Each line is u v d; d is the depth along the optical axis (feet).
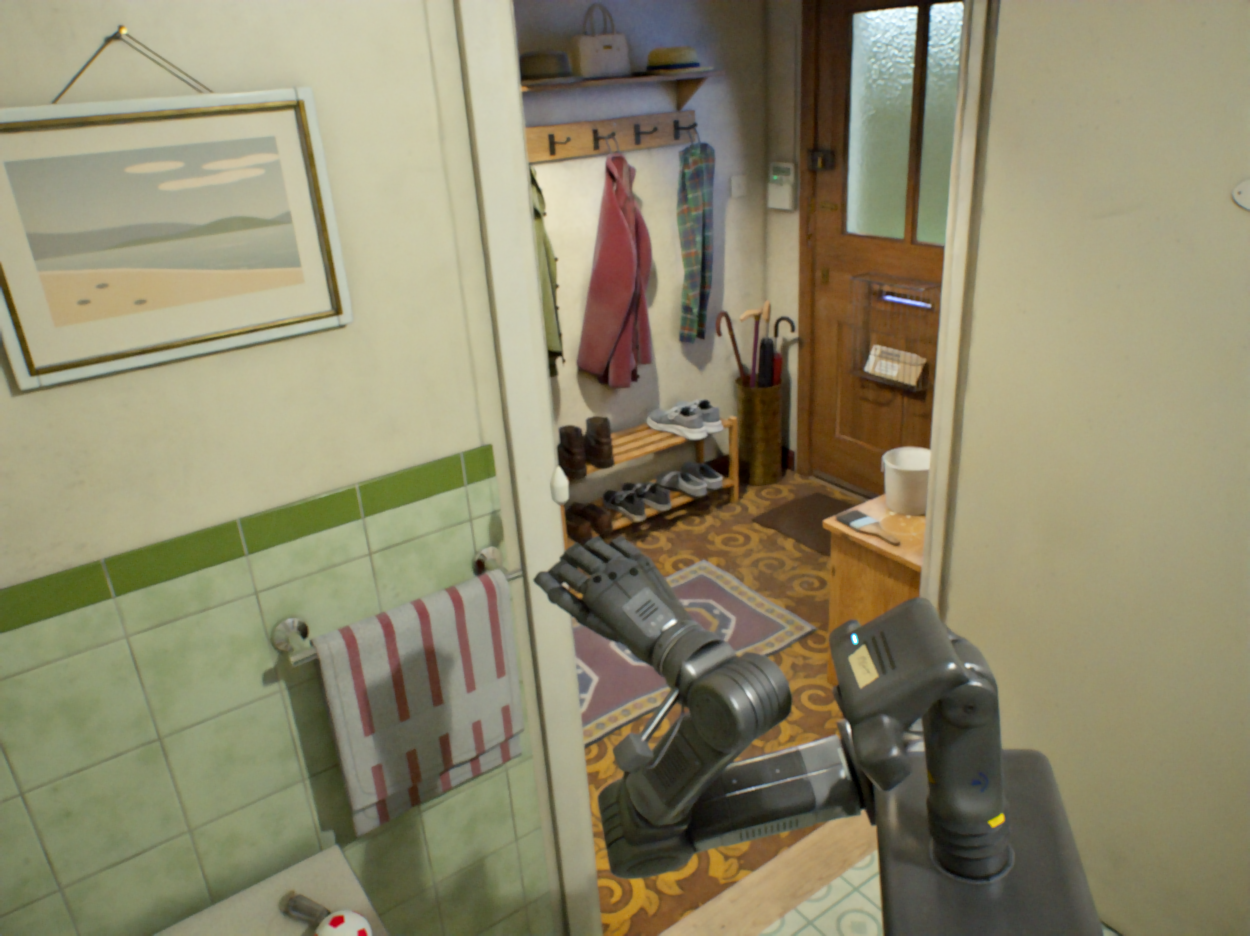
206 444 3.614
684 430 12.451
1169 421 5.317
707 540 12.446
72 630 3.512
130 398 3.412
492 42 3.745
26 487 3.302
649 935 6.875
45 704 3.533
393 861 4.720
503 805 5.043
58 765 3.627
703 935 6.827
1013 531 6.400
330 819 4.427
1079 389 5.714
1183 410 5.236
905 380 11.799
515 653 4.423
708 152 11.775
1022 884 2.518
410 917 4.894
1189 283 5.025
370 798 4.179
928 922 2.469
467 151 3.876
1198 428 5.196
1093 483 5.811
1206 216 4.866
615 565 2.949
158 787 3.888
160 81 3.177
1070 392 5.769
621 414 12.869
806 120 12.163
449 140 3.818
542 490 4.535
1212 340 5.009
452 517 4.328
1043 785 2.825
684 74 11.077
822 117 12.005
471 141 3.864
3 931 3.692
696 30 11.763
